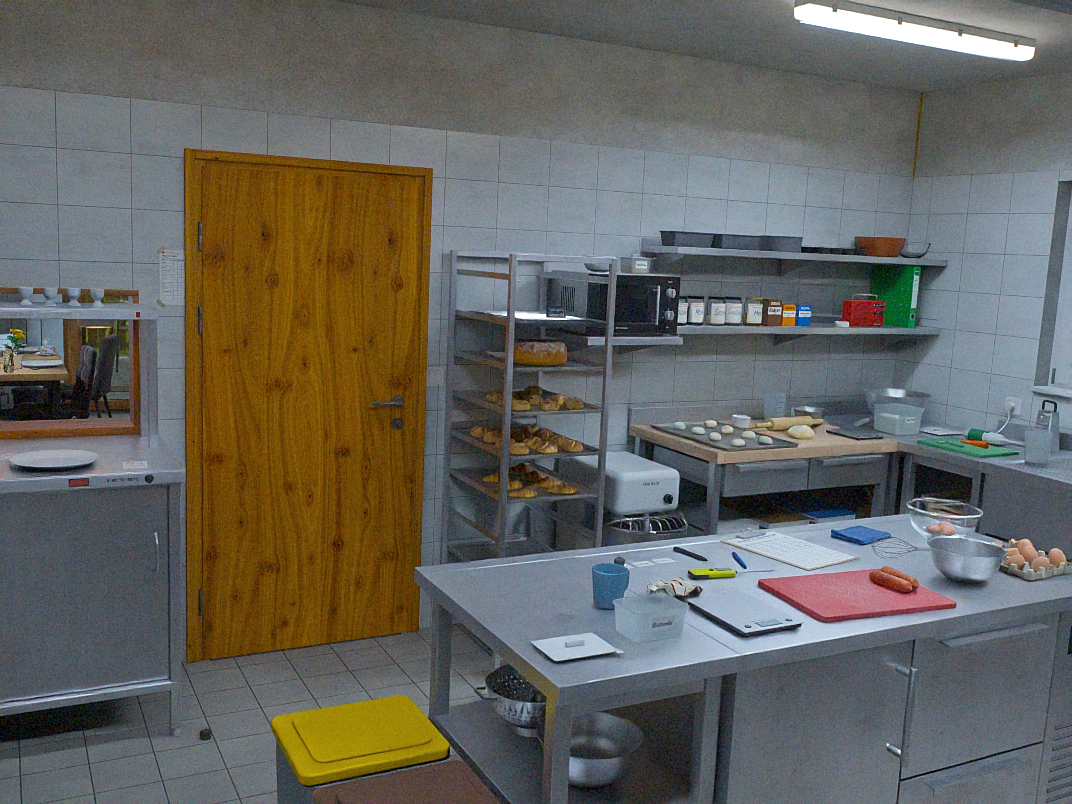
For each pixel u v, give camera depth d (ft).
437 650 8.418
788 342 17.653
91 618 11.128
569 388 15.789
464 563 8.856
